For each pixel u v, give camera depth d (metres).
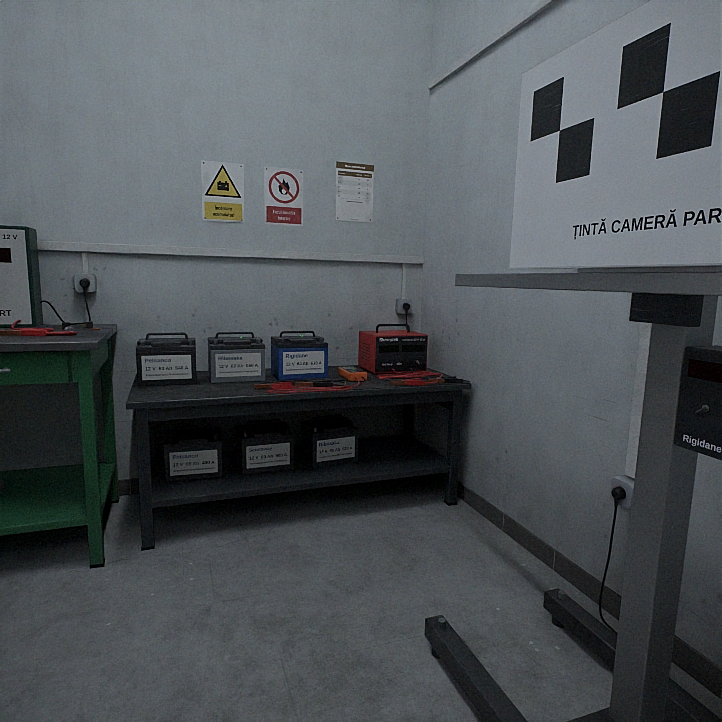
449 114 2.629
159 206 2.448
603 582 1.687
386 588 1.862
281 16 2.503
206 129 2.466
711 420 0.964
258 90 2.519
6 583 1.840
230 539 2.184
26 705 1.325
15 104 2.197
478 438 2.479
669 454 1.049
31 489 2.158
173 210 2.471
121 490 2.582
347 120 2.689
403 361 2.662
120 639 1.572
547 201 1.261
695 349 0.989
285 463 2.436
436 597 1.816
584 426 1.833
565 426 1.922
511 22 2.104
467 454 2.577
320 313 2.801
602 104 1.093
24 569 1.930
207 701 1.350
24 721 1.277
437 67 2.728
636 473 1.126
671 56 0.941
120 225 2.404
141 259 2.457
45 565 1.959
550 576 1.962
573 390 1.877
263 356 2.380
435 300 2.836
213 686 1.400
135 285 2.465
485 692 1.285
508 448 2.257
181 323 2.563
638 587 1.131
